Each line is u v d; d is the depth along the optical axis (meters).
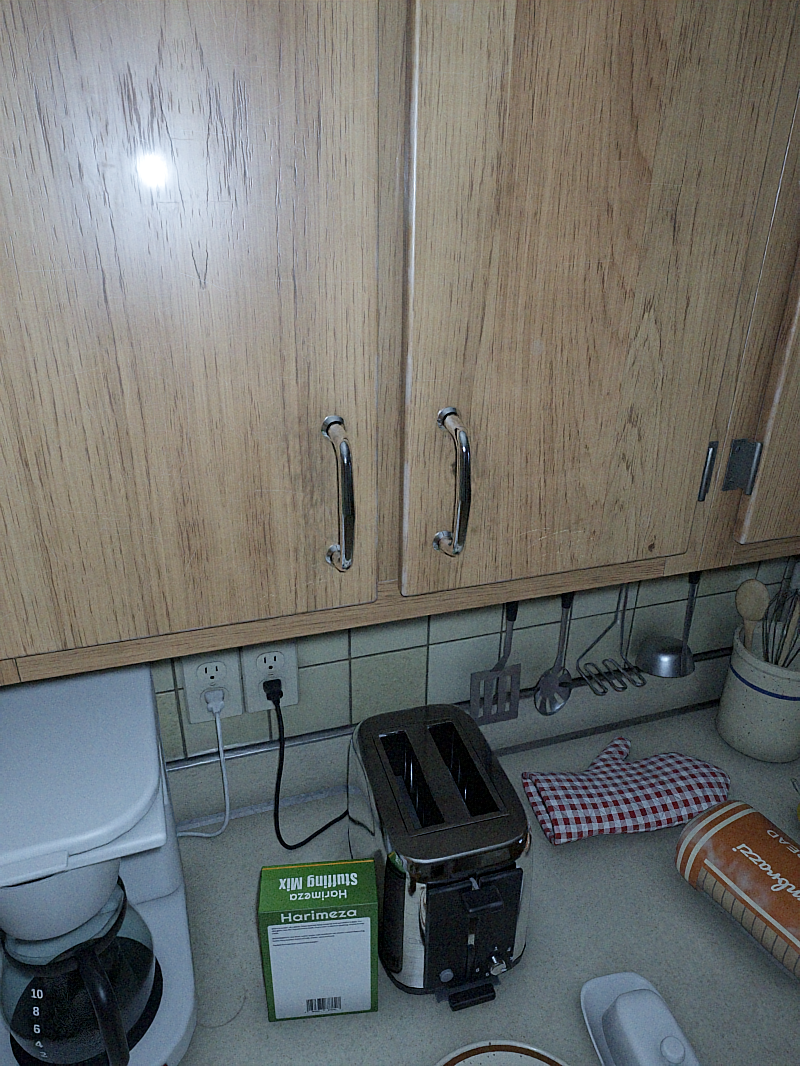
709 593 1.119
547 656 1.064
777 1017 0.751
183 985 0.730
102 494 0.455
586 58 0.440
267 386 0.460
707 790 0.982
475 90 0.428
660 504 0.604
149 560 0.482
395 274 0.473
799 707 1.043
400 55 0.422
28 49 0.356
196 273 0.420
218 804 0.969
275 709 0.948
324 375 0.469
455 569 0.564
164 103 0.382
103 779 0.596
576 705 1.112
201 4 0.370
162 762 0.711
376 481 0.512
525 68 0.432
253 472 0.480
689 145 0.484
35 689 0.701
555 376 0.523
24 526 0.447
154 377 0.436
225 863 0.912
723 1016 0.751
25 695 0.693
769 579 1.150
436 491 0.530
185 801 0.950
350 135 0.416
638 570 0.648
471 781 0.830
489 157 0.446
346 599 0.544
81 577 0.472
